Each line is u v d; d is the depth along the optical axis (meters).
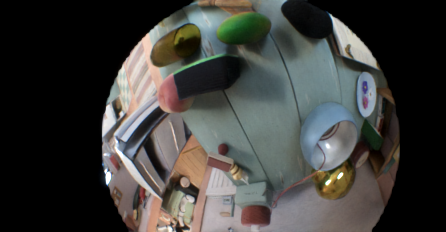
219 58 0.085
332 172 0.204
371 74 0.087
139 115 0.395
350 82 0.143
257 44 0.137
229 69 0.107
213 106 0.217
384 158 0.163
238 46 0.140
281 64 0.159
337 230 0.230
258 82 0.185
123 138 0.238
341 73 0.138
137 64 0.454
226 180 0.611
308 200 0.445
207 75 0.097
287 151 0.284
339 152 0.208
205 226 0.506
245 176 0.335
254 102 0.210
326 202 0.384
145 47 0.338
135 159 0.310
